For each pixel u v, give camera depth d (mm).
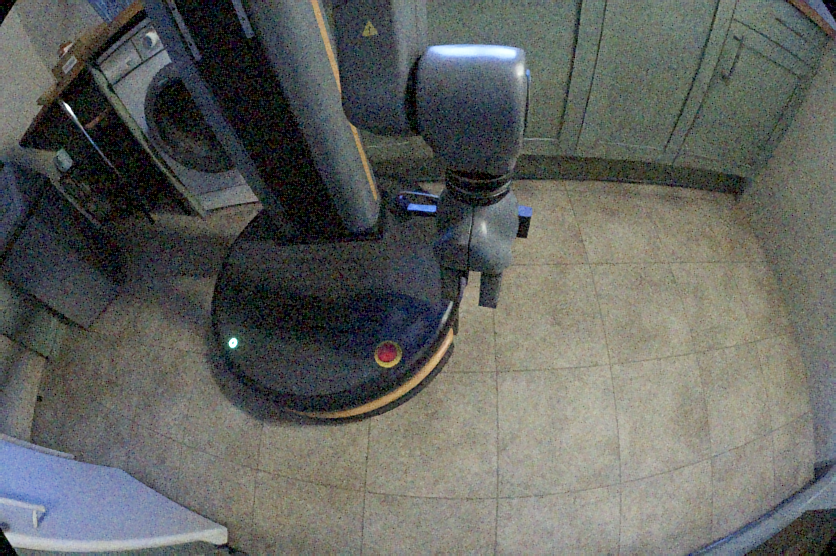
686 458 512
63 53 545
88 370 854
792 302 587
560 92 689
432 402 705
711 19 368
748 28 323
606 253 845
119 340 913
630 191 959
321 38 329
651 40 492
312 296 587
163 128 765
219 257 1043
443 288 345
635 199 937
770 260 709
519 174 1034
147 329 921
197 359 833
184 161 882
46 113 645
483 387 708
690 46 461
